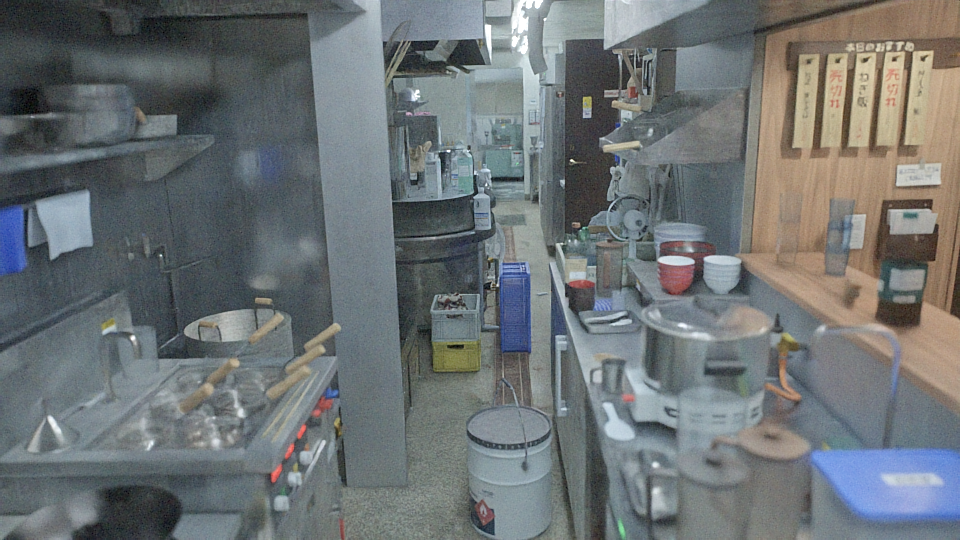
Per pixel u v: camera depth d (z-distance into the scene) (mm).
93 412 1883
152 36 2567
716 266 2325
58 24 2060
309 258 2763
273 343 2411
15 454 1664
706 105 2760
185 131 2650
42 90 1875
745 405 1614
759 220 2415
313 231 2736
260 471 1623
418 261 4541
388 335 2783
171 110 2632
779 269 2205
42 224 1914
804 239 2428
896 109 2282
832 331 1329
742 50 2376
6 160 1549
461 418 3565
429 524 2682
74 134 1727
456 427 3469
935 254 2365
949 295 2458
